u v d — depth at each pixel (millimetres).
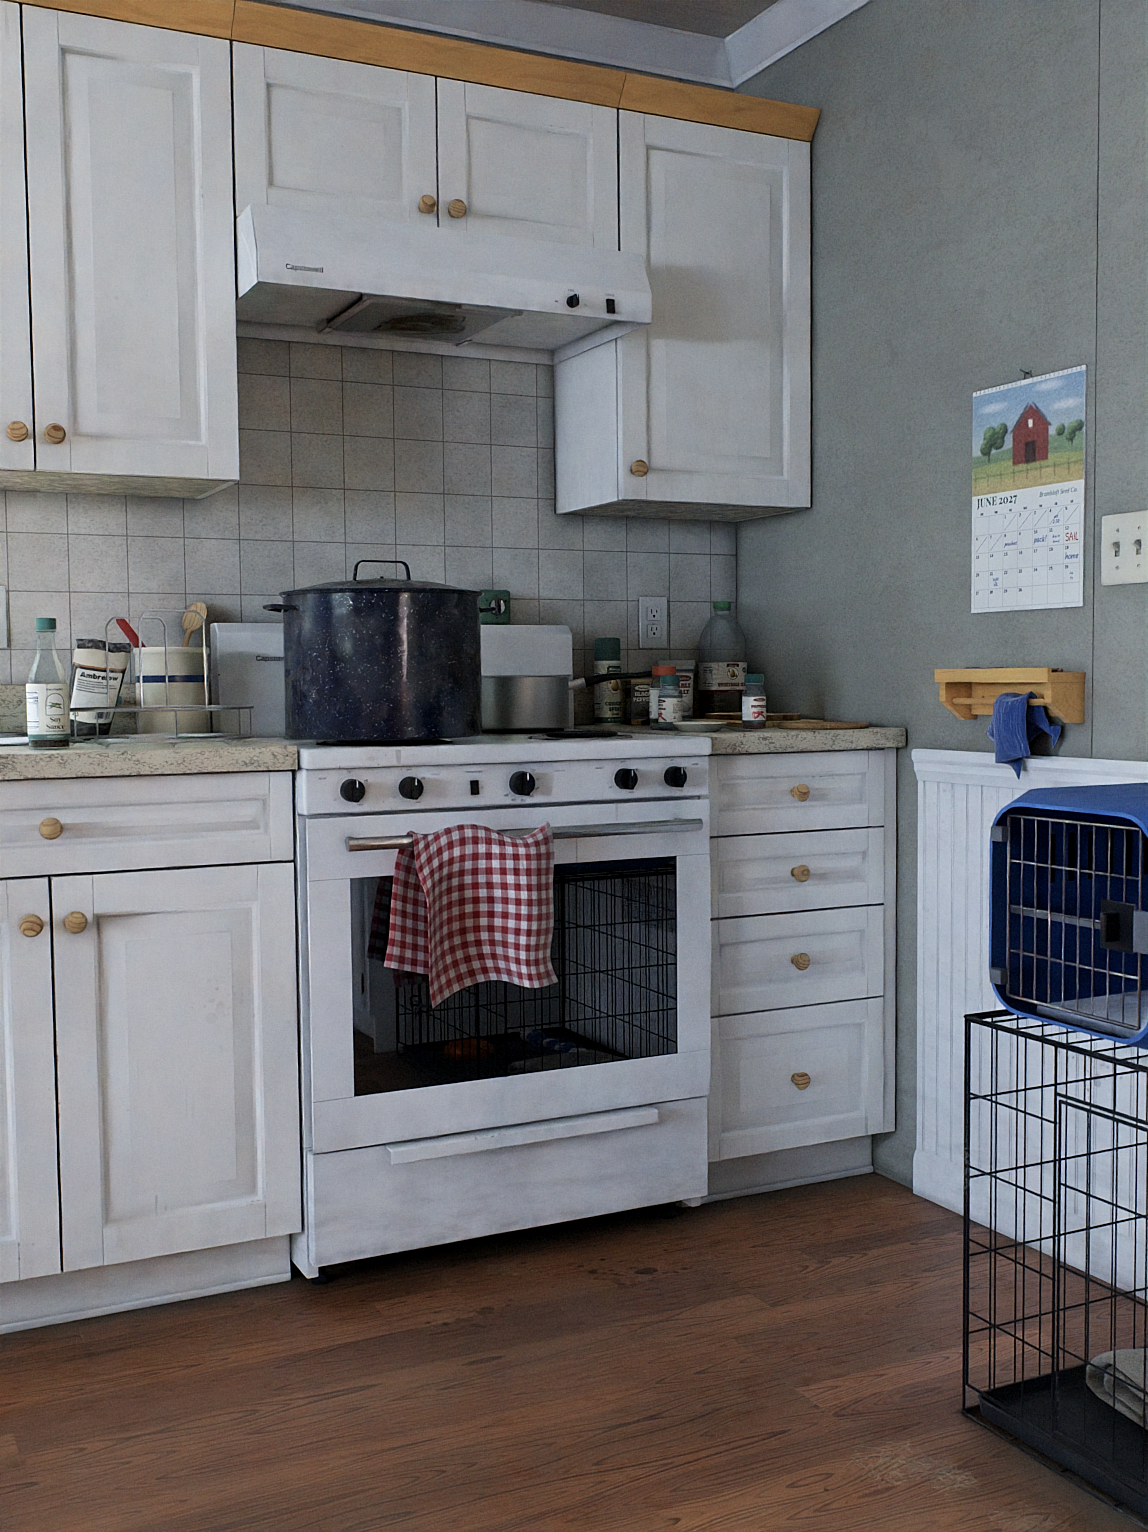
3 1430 2124
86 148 2614
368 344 3156
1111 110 2524
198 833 2468
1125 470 2524
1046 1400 2163
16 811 2344
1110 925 1869
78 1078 2397
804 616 3349
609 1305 2528
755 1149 2968
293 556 3114
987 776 2825
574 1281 2630
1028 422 2713
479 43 3242
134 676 2986
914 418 2996
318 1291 2597
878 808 3057
